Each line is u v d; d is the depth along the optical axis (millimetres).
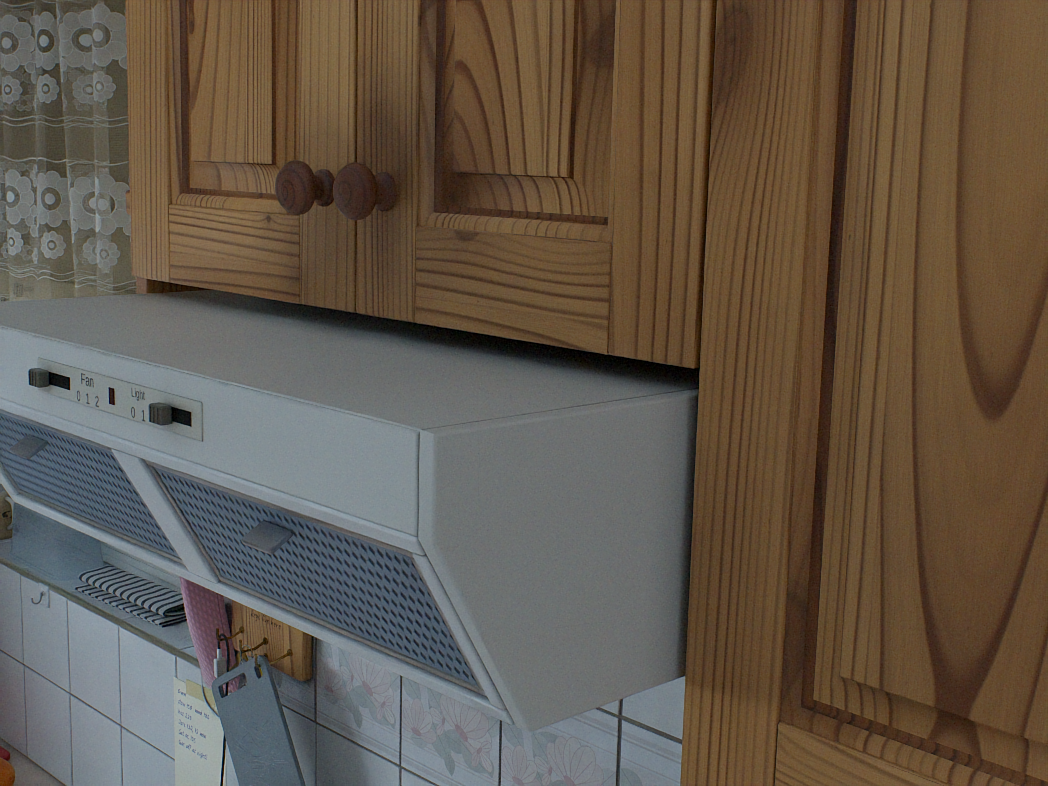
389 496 653
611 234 773
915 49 626
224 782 1776
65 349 878
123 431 834
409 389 737
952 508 636
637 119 748
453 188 875
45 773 2170
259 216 1016
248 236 1029
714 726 751
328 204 951
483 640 664
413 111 880
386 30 891
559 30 783
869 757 682
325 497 690
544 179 810
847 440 684
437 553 637
